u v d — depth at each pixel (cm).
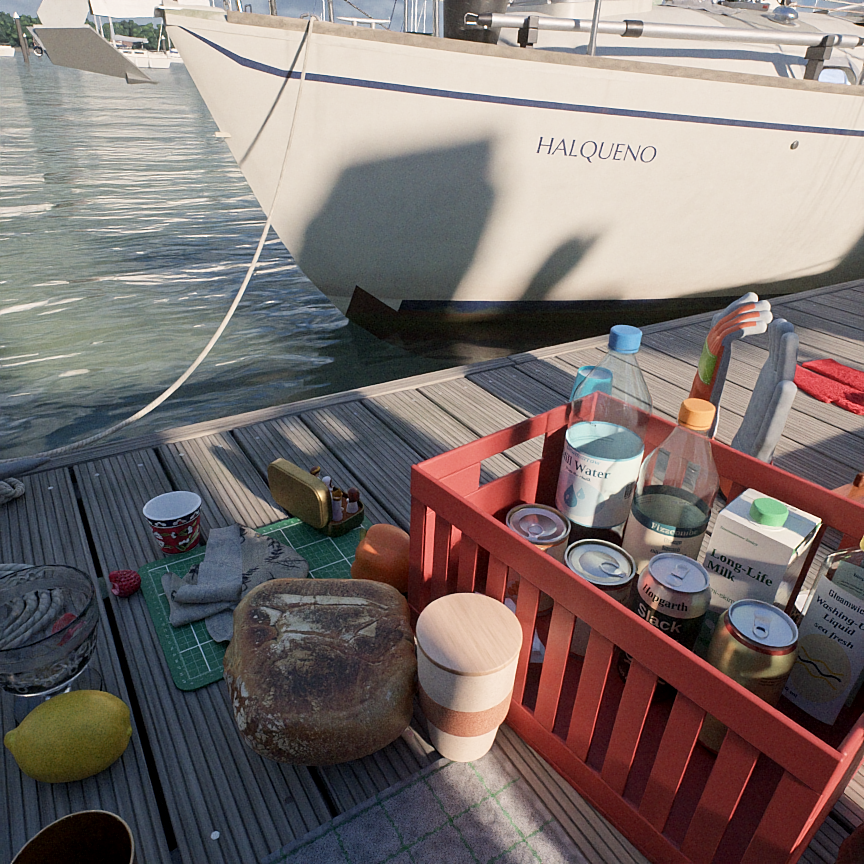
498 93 237.8
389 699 55.4
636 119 248.8
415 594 70.7
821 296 200.3
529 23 234.7
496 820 55.4
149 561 82.8
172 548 82.7
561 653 54.5
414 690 59.3
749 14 310.1
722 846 54.0
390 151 248.3
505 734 63.1
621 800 53.9
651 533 68.9
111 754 55.9
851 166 282.3
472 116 241.9
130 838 44.8
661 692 64.4
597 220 275.1
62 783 57.3
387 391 129.1
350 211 265.1
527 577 54.9
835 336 168.7
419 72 232.0
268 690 54.3
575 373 140.9
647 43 273.0
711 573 65.6
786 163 272.4
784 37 264.3
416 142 246.5
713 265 304.8
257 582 75.7
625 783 53.1
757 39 262.1
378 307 305.1
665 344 158.4
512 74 234.8
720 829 46.5
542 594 74.3
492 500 74.7
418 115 240.5
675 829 55.0
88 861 47.9
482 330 324.3
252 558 82.4
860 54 305.5
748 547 61.7
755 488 68.3
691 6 308.4
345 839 53.5
